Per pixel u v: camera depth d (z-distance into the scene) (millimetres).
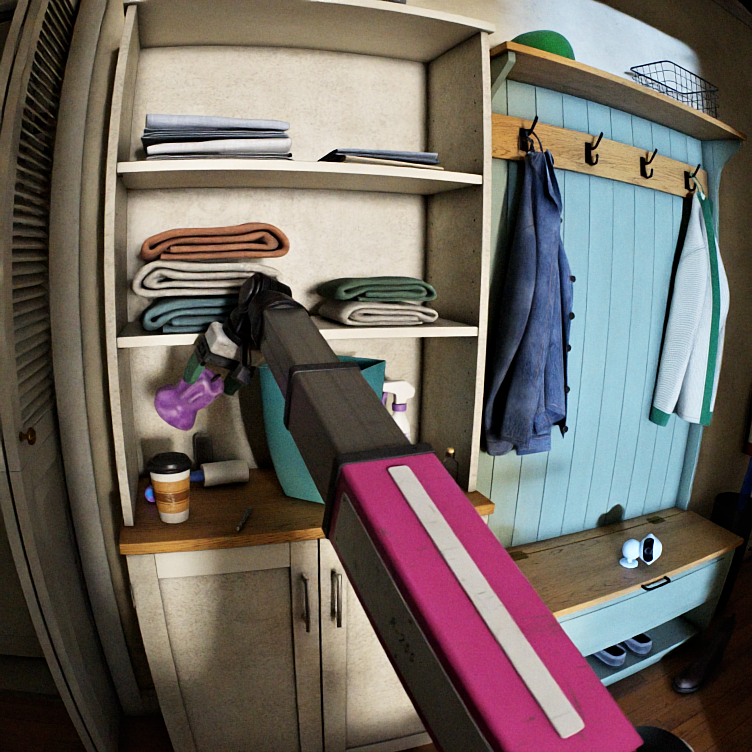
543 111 1388
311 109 1219
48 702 1377
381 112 1268
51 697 1403
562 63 1154
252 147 973
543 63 1175
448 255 1269
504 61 1145
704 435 1904
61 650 1034
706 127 1406
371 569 479
